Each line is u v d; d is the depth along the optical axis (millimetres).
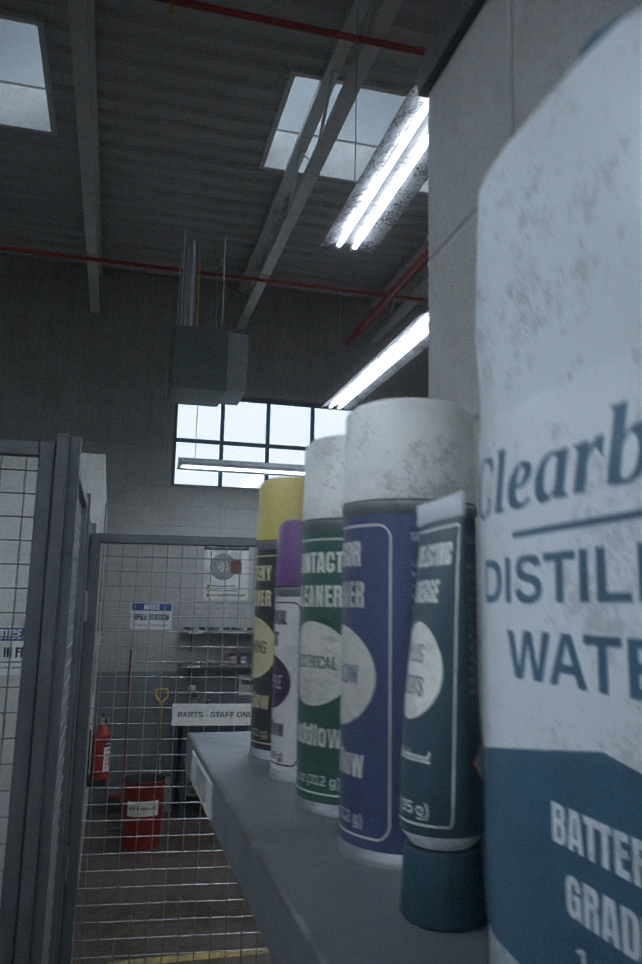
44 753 1622
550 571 199
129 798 6233
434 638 289
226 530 8204
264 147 6055
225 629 7873
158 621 7890
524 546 212
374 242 3879
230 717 2690
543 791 196
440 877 276
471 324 763
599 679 177
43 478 1712
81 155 5353
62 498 1706
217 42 4932
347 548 379
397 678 350
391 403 373
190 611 7985
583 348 192
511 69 715
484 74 771
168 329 8385
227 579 8127
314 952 259
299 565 521
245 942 4541
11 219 7330
